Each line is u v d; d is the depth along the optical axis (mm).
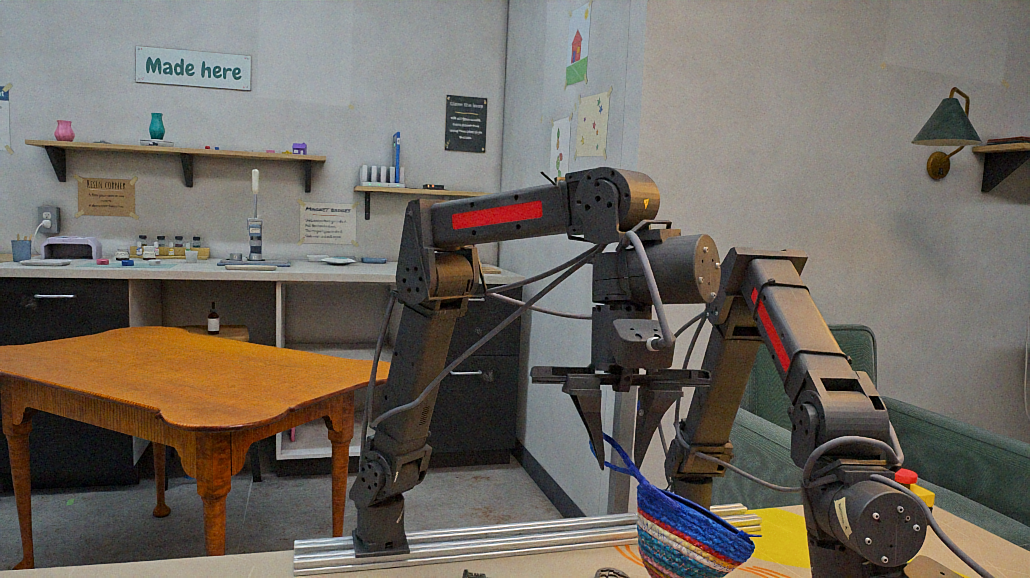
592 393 622
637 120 2126
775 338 718
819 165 2310
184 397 1698
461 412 3069
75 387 1736
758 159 2242
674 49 2111
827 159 2316
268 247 3353
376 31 3362
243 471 3000
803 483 613
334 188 3404
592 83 2466
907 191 2427
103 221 3137
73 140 3061
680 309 2232
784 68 2226
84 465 2666
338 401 2066
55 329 2578
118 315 2633
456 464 3178
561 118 2767
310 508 2668
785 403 2170
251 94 3243
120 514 2527
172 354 2160
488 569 898
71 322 2590
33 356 2042
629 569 913
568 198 695
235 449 1707
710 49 2144
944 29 2385
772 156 2255
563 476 2710
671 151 2152
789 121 2256
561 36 2774
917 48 2362
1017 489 1837
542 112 2993
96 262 2725
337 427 2073
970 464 1973
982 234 2552
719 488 2098
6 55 2945
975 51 2435
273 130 3291
